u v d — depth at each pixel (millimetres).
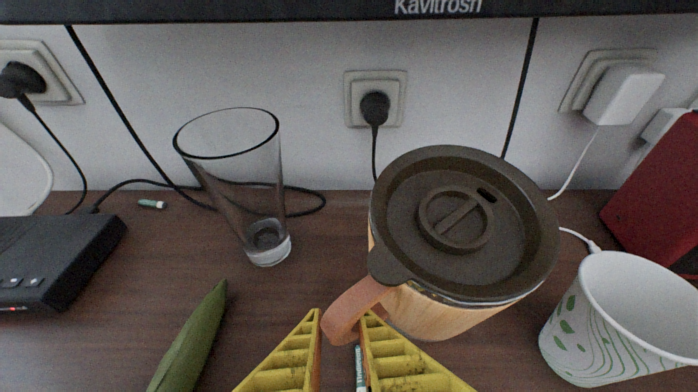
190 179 479
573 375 239
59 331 291
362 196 439
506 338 277
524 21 315
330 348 273
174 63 353
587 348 211
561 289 315
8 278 299
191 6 219
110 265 351
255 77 362
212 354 271
